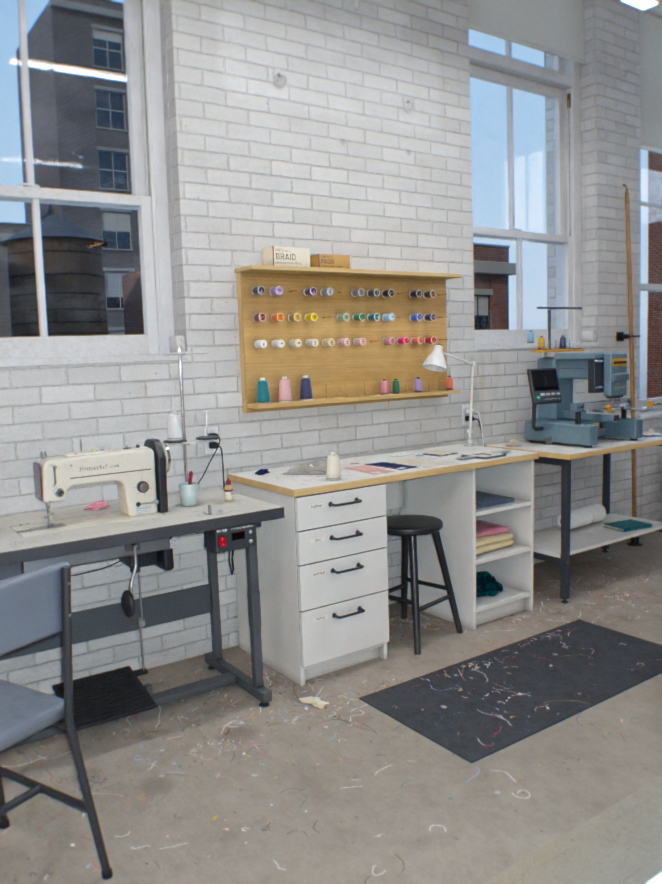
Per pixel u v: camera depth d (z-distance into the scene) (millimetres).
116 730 2691
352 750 2510
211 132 3188
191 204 3166
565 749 2458
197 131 3152
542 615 3719
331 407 3659
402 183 3790
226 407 3340
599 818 2079
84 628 2825
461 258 4059
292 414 3537
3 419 2815
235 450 3384
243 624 3386
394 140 3740
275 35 3318
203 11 3117
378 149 3689
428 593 3798
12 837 2073
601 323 4790
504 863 1911
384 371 3764
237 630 3466
